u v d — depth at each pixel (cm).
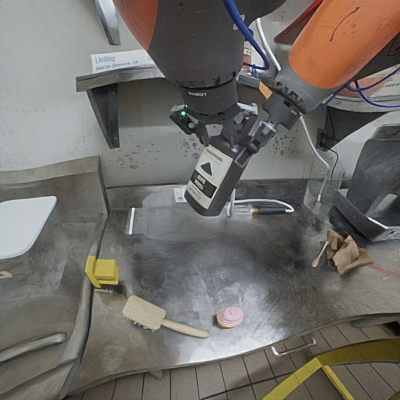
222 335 36.7
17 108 51.0
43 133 57.3
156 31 10.5
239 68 17.1
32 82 48.1
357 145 84.7
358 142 83.7
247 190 85.3
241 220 76.1
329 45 21.0
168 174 78.5
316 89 24.8
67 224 75.3
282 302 43.6
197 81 17.7
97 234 65.0
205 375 81.4
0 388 30.5
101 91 47.4
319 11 21.8
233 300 46.2
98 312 39.2
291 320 37.6
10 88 48.4
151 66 34.2
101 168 71.4
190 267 56.3
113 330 35.3
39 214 46.0
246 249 62.7
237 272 54.6
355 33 20.1
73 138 62.7
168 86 60.2
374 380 86.1
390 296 41.6
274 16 49.1
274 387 71.1
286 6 48.6
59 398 26.4
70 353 29.2
